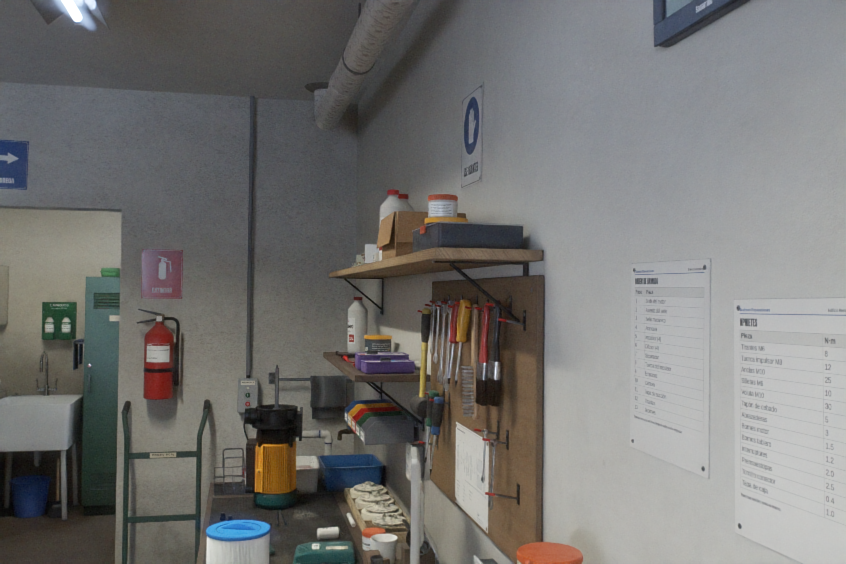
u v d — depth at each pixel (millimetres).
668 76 1154
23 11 2976
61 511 6132
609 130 1338
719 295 1022
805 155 869
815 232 852
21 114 4006
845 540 799
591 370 1393
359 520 2776
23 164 4001
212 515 2887
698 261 1065
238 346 4207
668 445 1133
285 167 4273
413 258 1770
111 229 6688
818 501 837
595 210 1387
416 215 2080
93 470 6149
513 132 1818
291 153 4281
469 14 2194
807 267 863
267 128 4257
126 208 4102
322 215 4310
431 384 2487
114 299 6215
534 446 1606
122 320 4089
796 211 882
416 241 1808
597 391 1368
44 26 3142
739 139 985
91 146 4072
